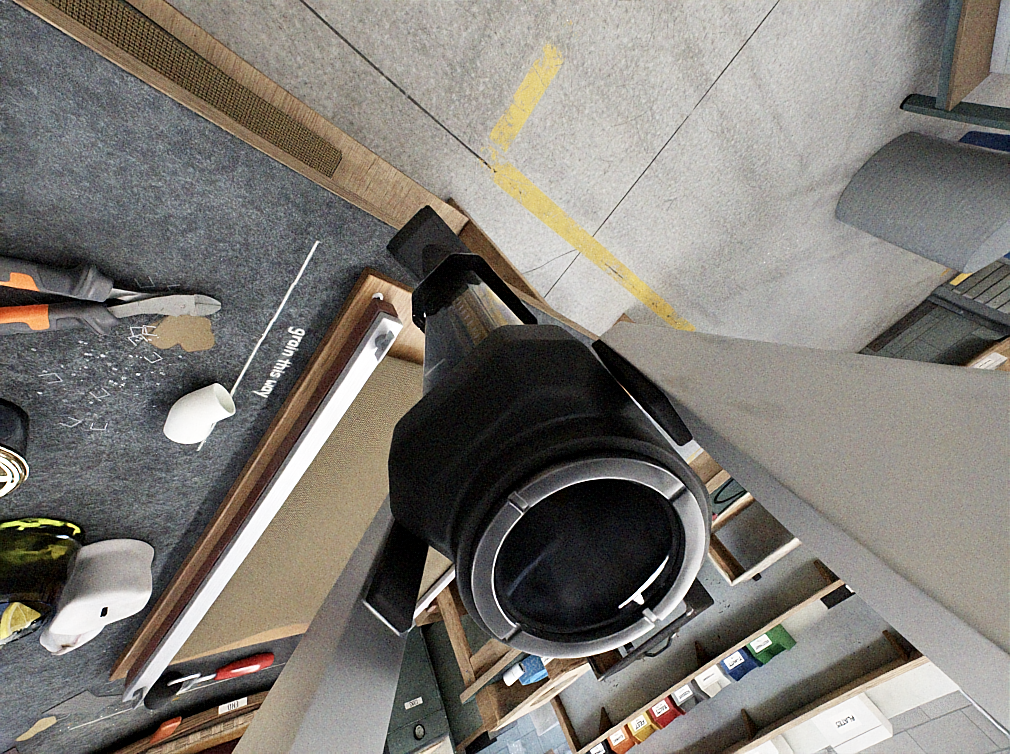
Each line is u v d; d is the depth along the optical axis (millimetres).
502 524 54
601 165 1521
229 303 420
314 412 499
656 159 1613
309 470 557
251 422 524
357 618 54
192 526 596
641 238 1854
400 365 511
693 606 1679
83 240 345
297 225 400
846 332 3746
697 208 1888
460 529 57
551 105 1304
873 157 2202
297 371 504
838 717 1723
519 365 59
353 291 460
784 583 2010
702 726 2111
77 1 707
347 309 460
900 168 2124
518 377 58
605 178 1565
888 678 1649
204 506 581
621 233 1781
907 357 4026
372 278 447
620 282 1983
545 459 54
